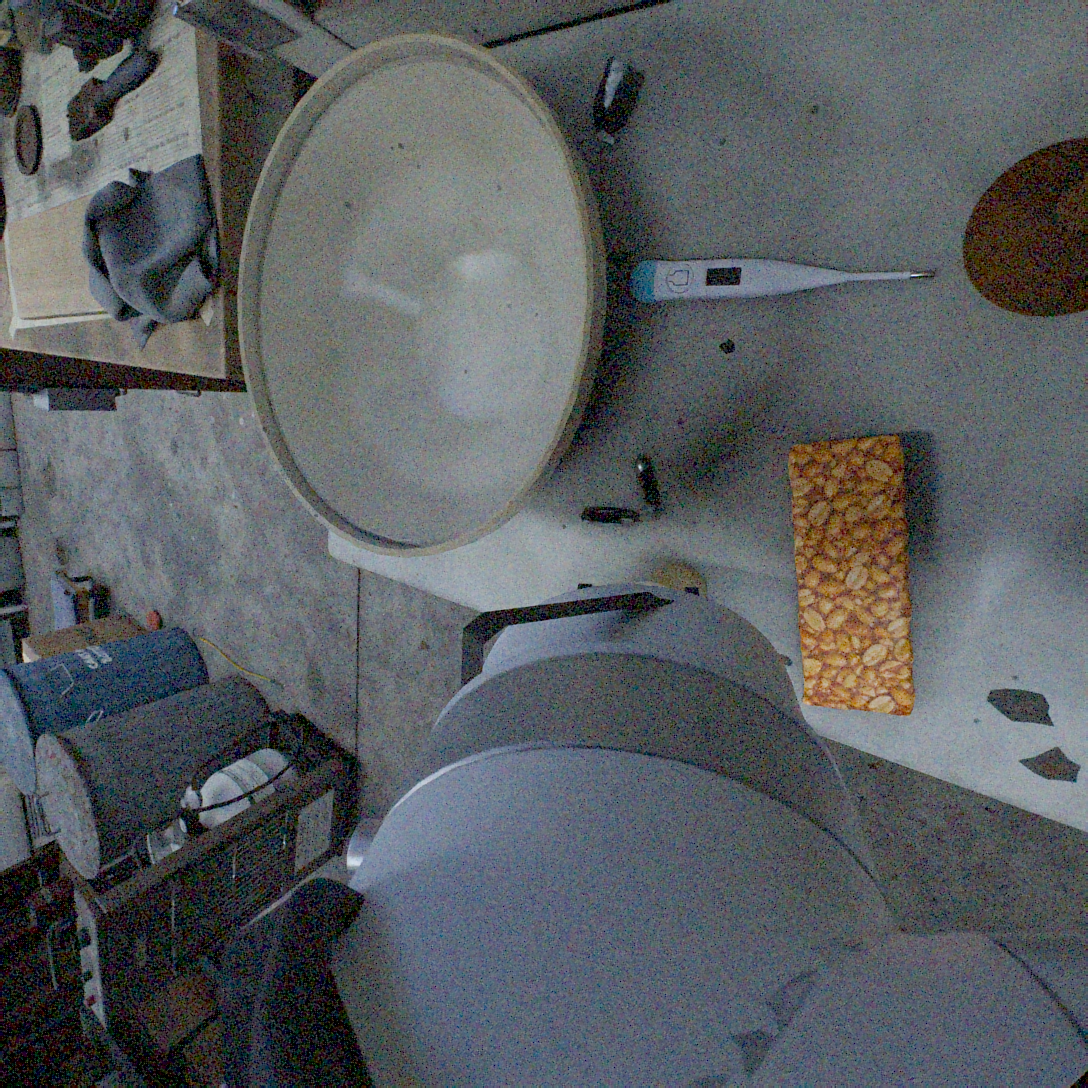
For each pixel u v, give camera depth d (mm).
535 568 343
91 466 2671
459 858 58
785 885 56
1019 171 198
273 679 2096
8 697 1875
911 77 213
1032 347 207
